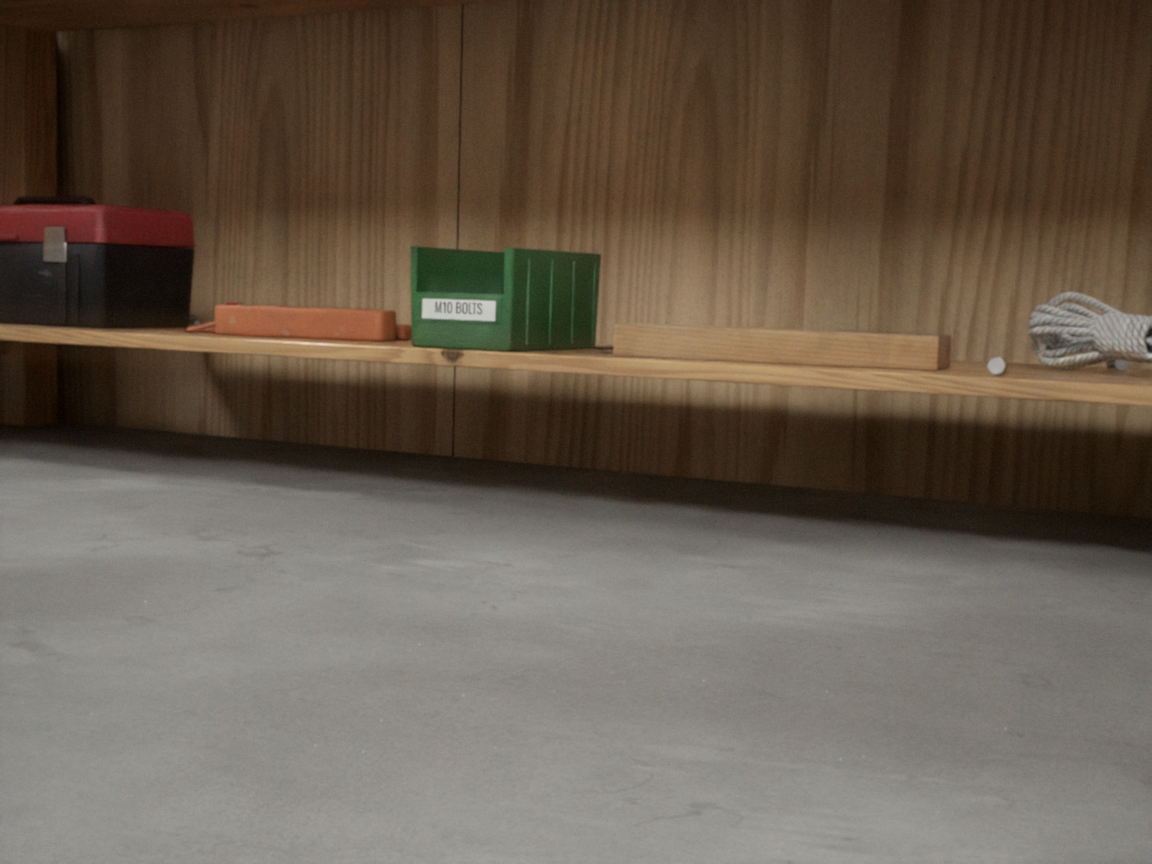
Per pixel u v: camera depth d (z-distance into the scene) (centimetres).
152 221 238.2
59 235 232.0
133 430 285.5
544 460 249.7
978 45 213.6
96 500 195.5
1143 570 166.5
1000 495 216.5
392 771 90.4
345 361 266.4
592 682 112.2
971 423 217.6
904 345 174.1
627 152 239.1
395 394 262.1
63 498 196.4
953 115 215.8
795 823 83.5
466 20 250.7
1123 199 206.2
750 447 233.2
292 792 86.2
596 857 77.7
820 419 227.8
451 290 204.0
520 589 146.0
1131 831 83.8
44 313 235.9
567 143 243.8
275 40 268.5
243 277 275.4
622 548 170.8
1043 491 213.7
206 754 92.6
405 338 219.3
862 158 222.2
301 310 214.3
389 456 255.0
